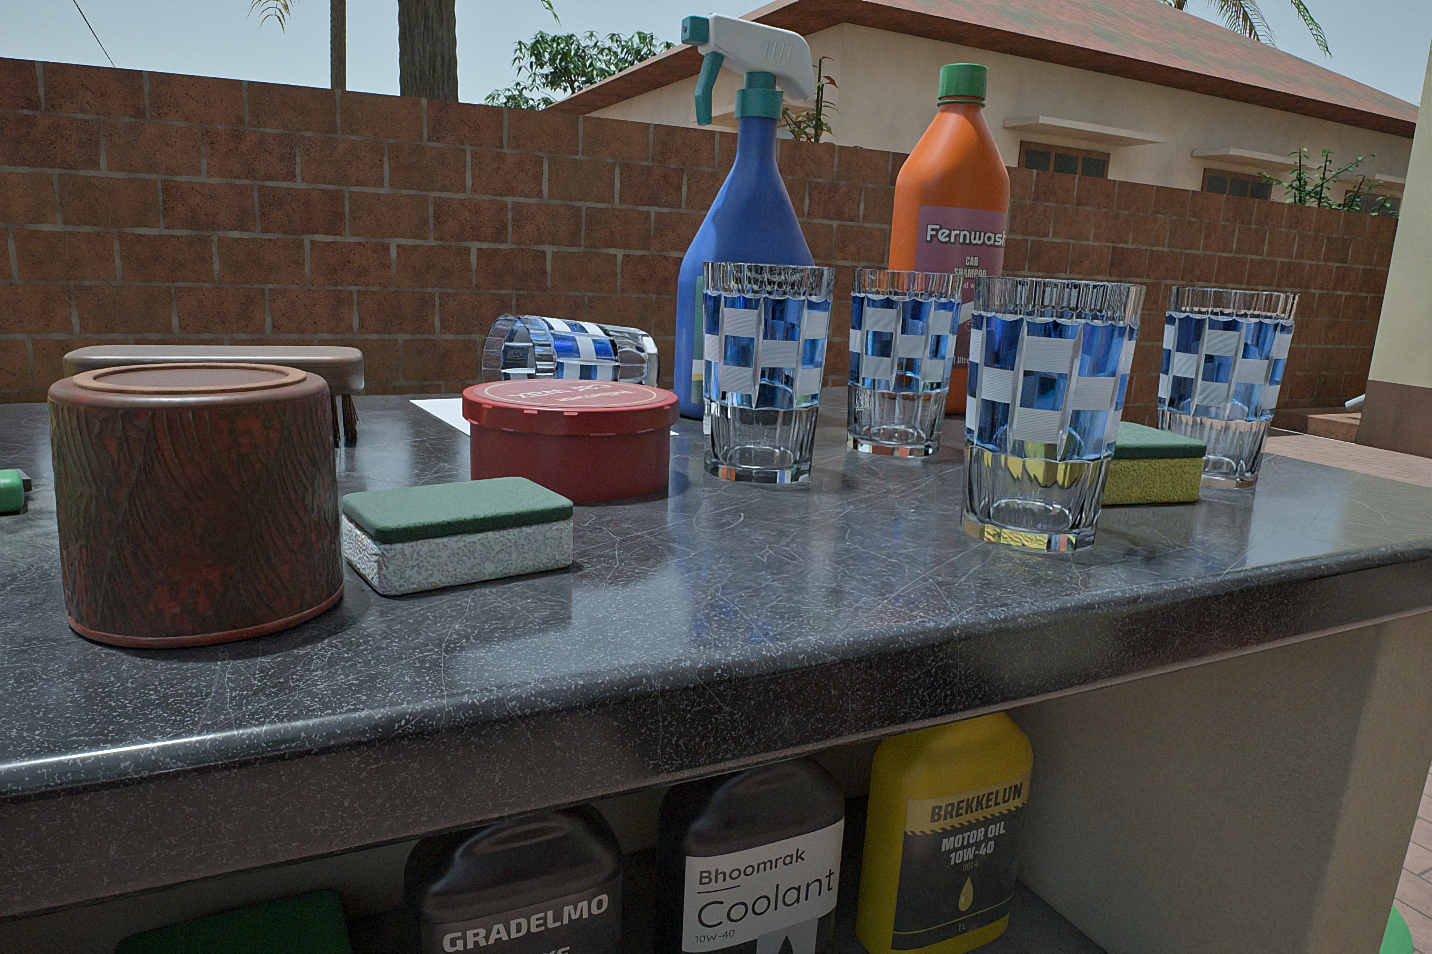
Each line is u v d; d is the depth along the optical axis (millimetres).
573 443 424
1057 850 716
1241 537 424
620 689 255
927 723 309
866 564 360
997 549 388
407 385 3851
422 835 239
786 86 652
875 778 637
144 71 3205
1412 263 5559
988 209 717
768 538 388
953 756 617
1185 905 614
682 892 548
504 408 423
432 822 238
